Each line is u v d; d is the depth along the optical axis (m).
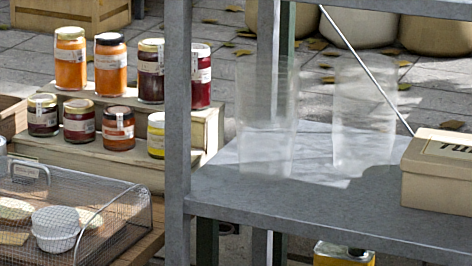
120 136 2.372
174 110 1.918
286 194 1.978
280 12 2.399
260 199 1.958
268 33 2.275
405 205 1.928
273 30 2.269
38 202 2.267
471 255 1.768
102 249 2.103
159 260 3.522
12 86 3.940
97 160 2.390
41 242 2.042
